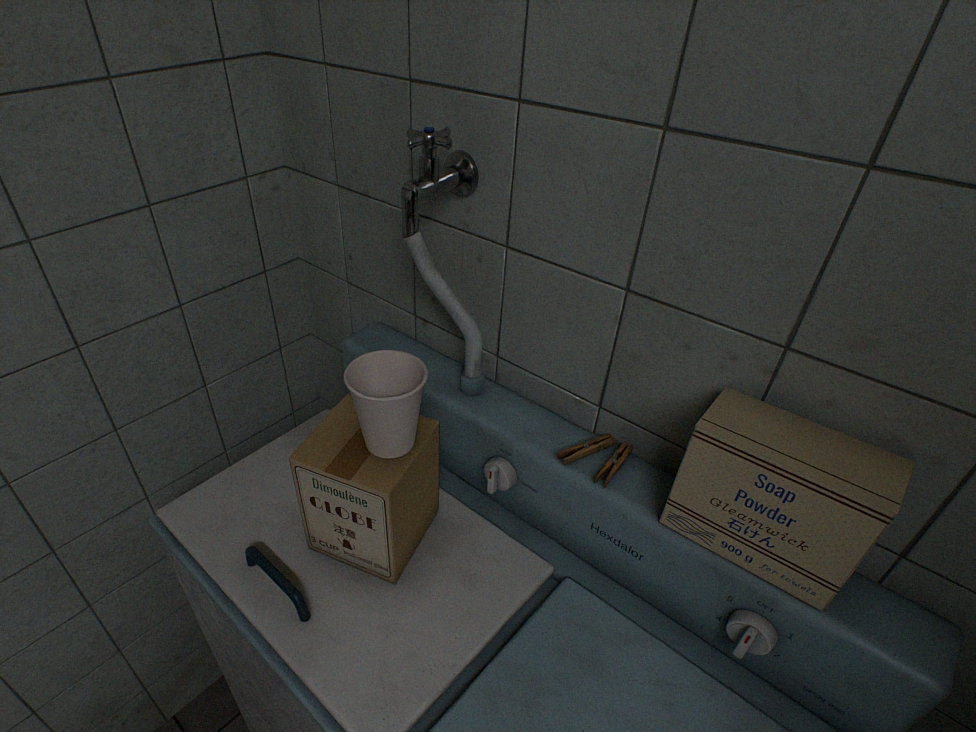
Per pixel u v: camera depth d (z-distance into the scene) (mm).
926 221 404
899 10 366
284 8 748
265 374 1067
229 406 1039
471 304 760
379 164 758
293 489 758
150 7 690
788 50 413
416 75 651
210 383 990
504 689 558
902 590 536
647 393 632
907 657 476
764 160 455
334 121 781
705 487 527
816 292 472
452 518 718
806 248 462
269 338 1037
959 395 437
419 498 641
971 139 370
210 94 783
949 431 452
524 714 540
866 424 492
